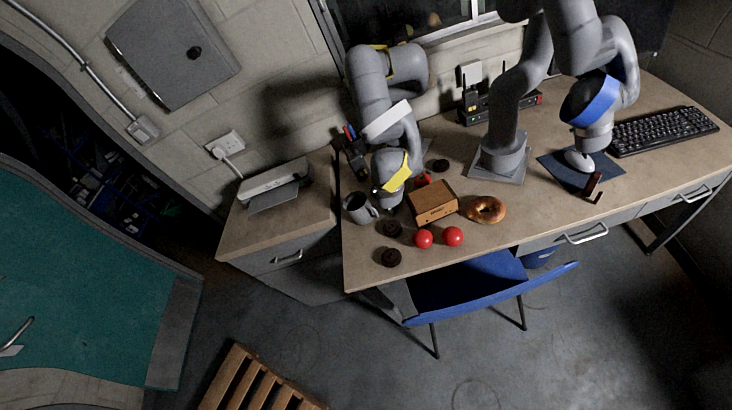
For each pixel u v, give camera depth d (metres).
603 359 0.905
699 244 0.855
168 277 1.606
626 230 1.175
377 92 0.455
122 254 1.323
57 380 0.846
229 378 1.238
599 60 0.347
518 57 0.895
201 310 1.745
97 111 0.729
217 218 1.315
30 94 6.971
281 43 0.741
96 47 0.566
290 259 0.902
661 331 0.874
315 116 0.968
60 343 0.798
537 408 0.887
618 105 0.376
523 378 0.967
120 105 0.729
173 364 1.419
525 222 0.619
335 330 1.352
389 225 0.726
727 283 0.730
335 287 1.244
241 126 0.939
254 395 1.249
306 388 1.203
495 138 0.653
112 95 0.694
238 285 1.781
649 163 0.598
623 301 1.000
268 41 0.728
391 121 0.472
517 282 0.795
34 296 0.749
